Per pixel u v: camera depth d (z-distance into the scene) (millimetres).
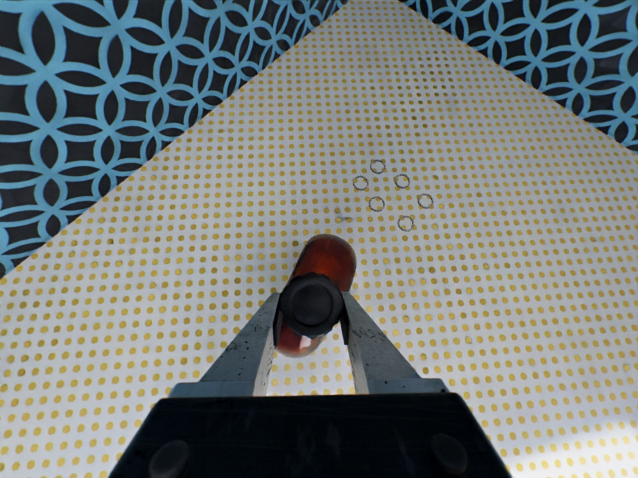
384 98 587
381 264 483
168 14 378
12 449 384
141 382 414
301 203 509
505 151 562
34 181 388
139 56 385
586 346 459
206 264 469
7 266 442
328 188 520
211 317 445
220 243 481
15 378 408
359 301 463
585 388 440
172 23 390
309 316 124
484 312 467
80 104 368
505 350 451
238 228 490
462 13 602
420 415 55
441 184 534
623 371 450
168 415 55
